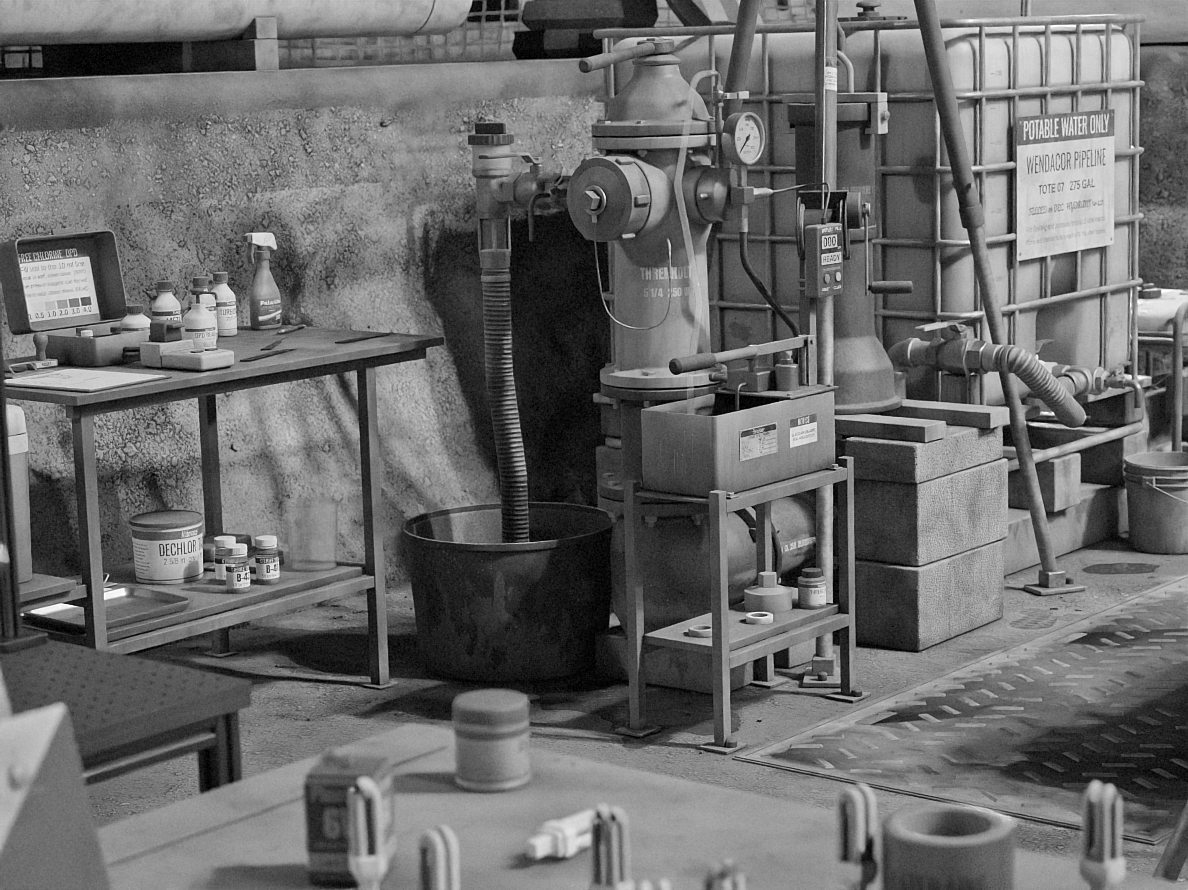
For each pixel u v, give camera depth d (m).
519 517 5.629
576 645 5.455
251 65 6.972
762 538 5.291
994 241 6.083
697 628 4.975
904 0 11.294
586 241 7.612
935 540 5.607
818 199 5.381
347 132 6.816
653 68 5.164
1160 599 6.013
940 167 5.999
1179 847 3.492
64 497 5.876
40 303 5.278
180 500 6.122
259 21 6.950
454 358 7.014
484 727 2.392
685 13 8.232
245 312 6.480
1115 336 6.680
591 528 5.721
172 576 5.257
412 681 5.462
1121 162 6.623
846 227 5.310
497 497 6.900
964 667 5.424
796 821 2.291
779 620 5.063
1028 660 5.471
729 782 4.651
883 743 4.863
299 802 2.392
